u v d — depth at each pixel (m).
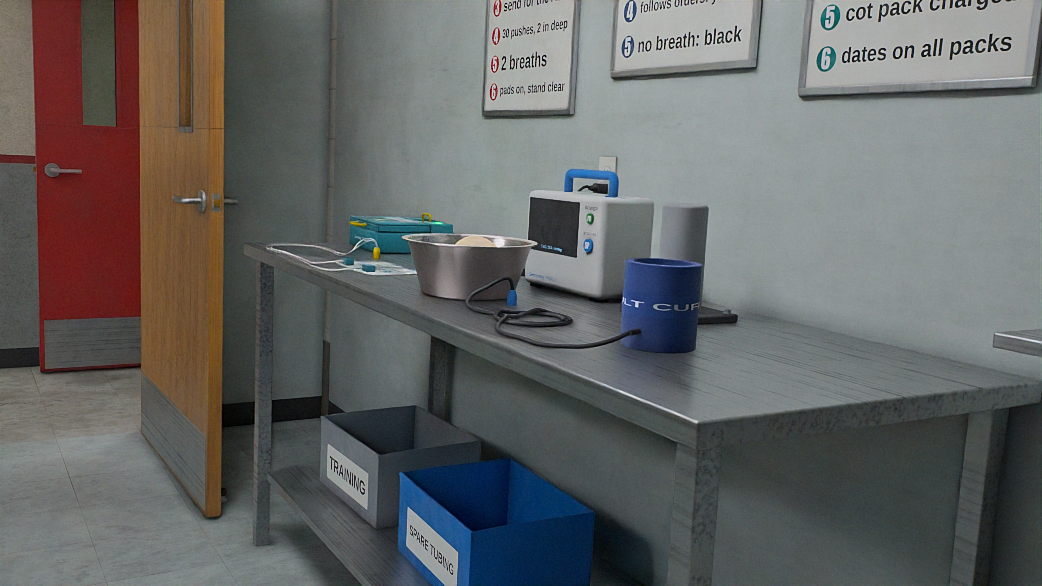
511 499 2.472
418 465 2.522
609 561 2.416
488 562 2.020
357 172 3.835
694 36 2.076
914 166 1.623
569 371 1.338
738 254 1.989
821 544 1.820
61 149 4.706
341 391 4.064
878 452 1.702
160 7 3.358
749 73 1.948
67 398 4.399
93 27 4.869
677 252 1.792
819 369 1.434
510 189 2.791
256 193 4.000
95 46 4.886
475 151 2.971
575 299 2.015
